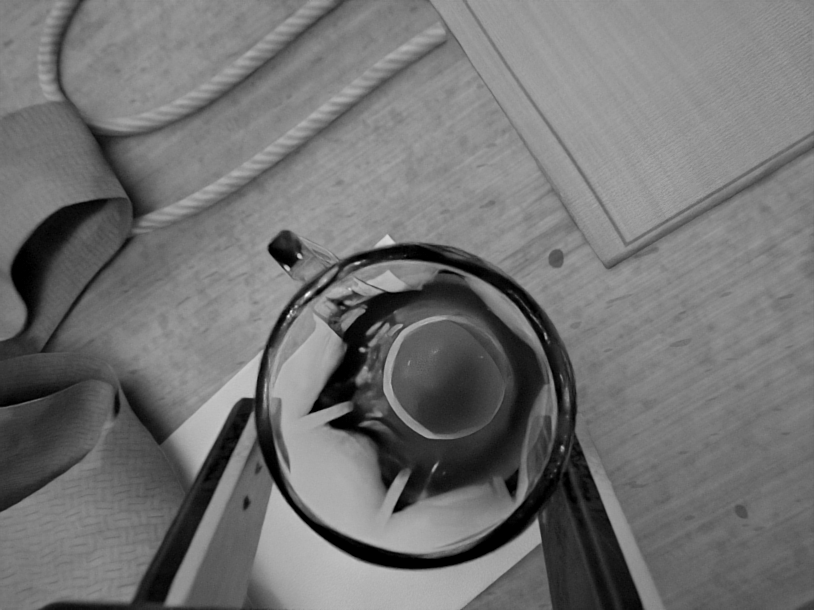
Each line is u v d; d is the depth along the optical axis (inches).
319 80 9.35
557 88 8.54
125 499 8.14
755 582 7.96
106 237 9.50
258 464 4.84
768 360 8.07
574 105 8.46
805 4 7.96
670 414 8.24
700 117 8.13
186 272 9.58
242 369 9.21
